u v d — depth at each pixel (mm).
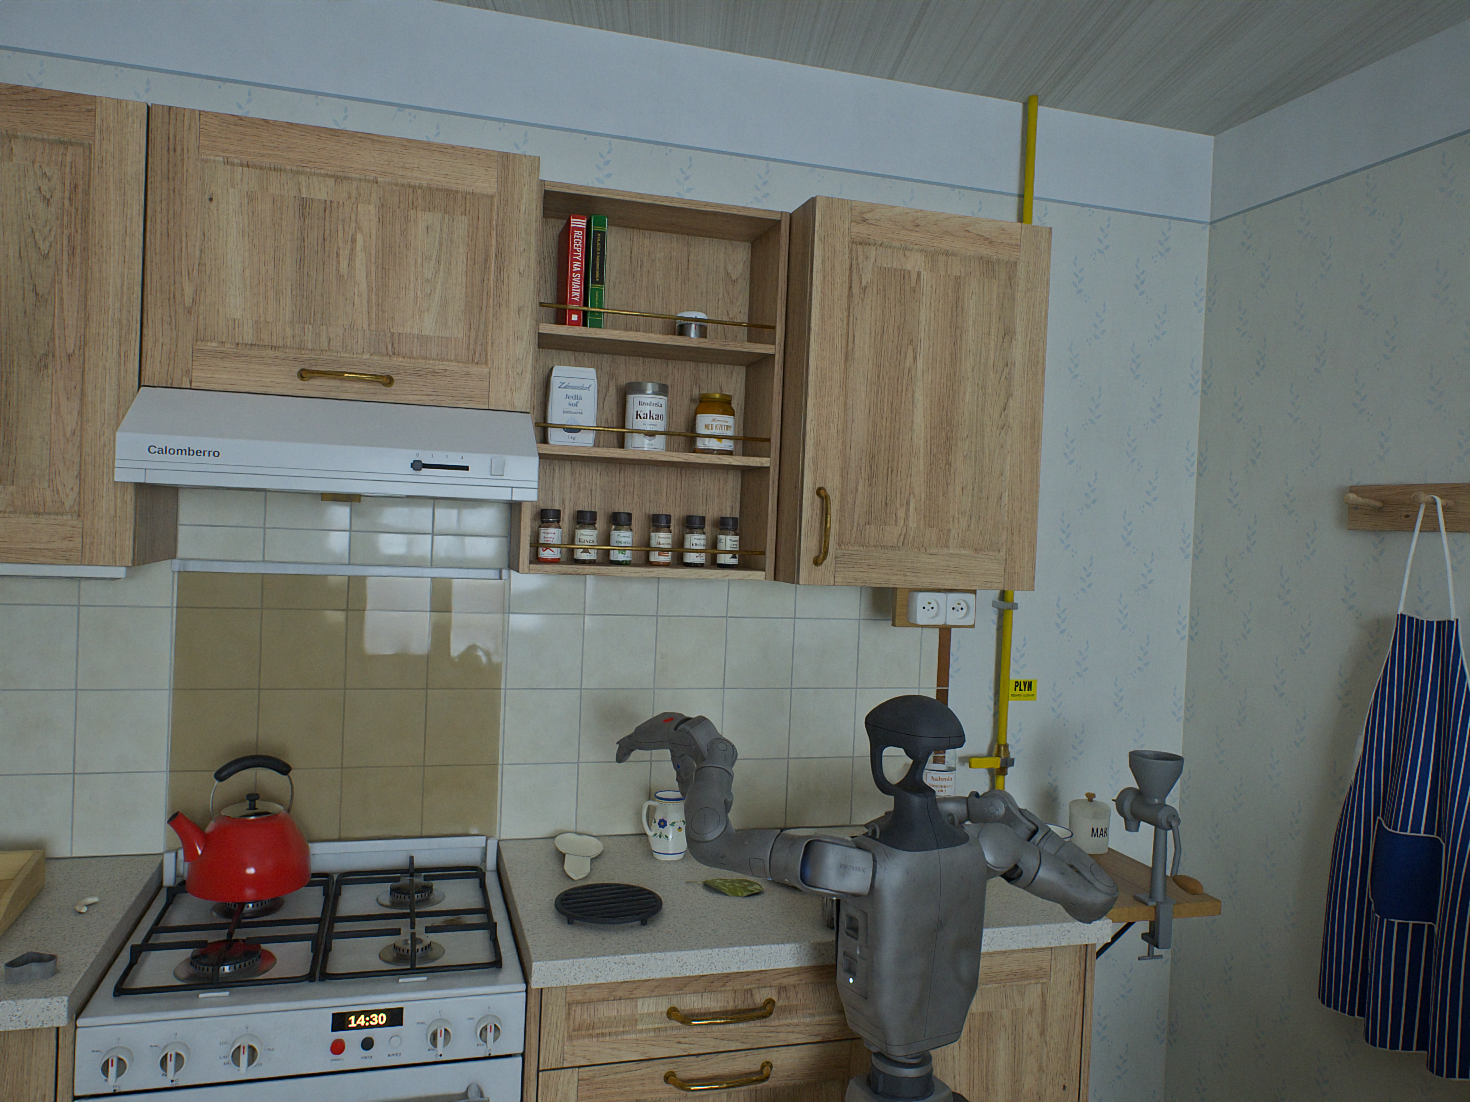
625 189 2239
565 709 2229
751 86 2309
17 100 1630
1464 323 2000
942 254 2081
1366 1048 2145
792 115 2337
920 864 1477
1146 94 2417
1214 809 2565
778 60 2323
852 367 2036
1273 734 2401
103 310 1671
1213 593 2594
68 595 1964
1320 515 2299
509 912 1930
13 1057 1448
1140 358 2607
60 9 1939
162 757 2017
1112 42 2172
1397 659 2048
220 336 1726
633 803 2276
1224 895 2525
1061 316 2542
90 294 1666
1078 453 2567
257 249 1732
